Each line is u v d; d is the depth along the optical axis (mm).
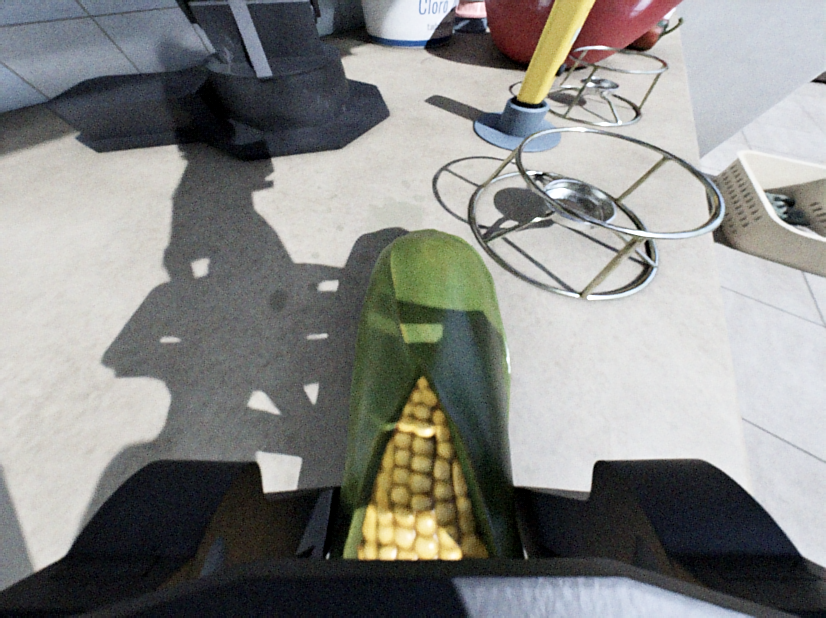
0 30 282
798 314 883
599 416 114
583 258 173
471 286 111
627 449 107
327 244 179
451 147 268
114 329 138
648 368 128
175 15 386
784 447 644
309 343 134
